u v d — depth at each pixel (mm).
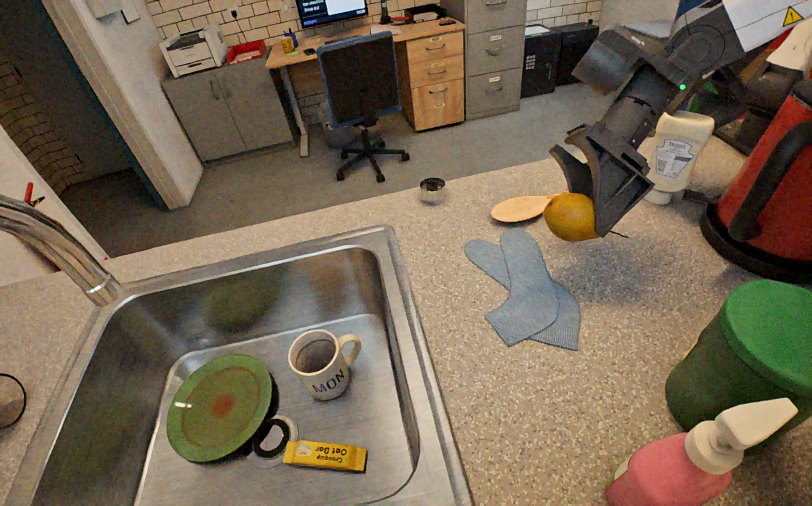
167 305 618
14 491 365
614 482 281
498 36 2532
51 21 1727
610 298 454
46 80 2680
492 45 2570
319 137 3116
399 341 454
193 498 500
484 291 494
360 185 2440
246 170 2869
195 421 585
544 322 439
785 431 259
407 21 2629
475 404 384
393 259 563
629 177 394
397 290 516
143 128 2203
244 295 632
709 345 288
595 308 447
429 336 455
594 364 394
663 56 388
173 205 2565
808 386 216
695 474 220
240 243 657
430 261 552
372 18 2861
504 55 2631
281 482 504
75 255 252
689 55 345
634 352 396
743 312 266
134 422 552
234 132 2833
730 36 319
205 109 2676
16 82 2634
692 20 333
